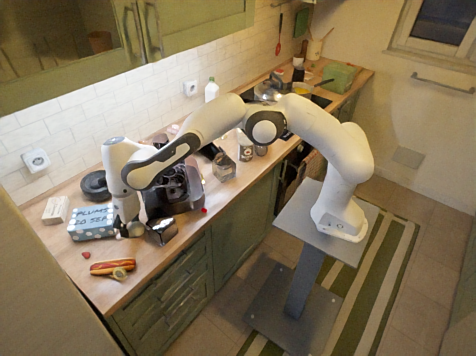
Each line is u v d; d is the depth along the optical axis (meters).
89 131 1.256
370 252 2.110
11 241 0.501
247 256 1.912
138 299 1.077
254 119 0.807
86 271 0.980
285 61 2.347
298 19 2.102
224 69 1.791
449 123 2.161
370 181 2.680
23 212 1.161
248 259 2.050
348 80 1.938
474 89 1.959
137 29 0.834
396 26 2.104
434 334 1.709
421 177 2.504
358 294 1.875
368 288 1.906
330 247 1.075
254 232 1.833
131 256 1.027
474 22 1.833
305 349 1.620
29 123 1.055
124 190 0.942
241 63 1.901
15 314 0.573
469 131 2.107
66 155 1.221
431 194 2.514
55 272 0.605
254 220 1.734
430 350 1.645
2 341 0.576
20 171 1.104
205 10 1.063
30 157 1.072
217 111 0.839
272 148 1.516
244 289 1.886
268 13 1.896
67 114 1.149
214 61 1.688
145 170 0.832
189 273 1.263
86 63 0.803
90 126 1.250
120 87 1.282
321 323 1.724
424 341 1.680
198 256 1.340
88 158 1.310
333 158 0.903
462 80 1.980
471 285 1.643
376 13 2.093
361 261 2.054
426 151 2.367
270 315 1.752
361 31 2.214
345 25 2.262
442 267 2.038
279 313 1.762
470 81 1.955
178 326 1.520
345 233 1.111
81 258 1.016
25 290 0.567
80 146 1.254
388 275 1.978
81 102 1.173
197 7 1.029
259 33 1.914
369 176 0.876
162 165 0.840
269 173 1.592
